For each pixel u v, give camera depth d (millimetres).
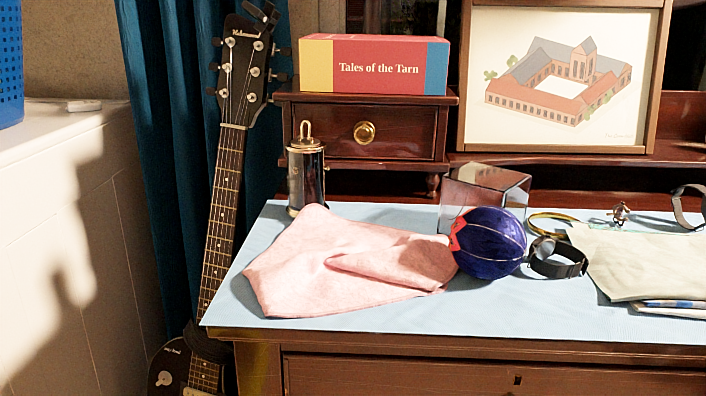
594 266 505
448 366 438
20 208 678
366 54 611
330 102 629
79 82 1016
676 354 404
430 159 660
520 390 445
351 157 663
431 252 513
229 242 775
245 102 751
